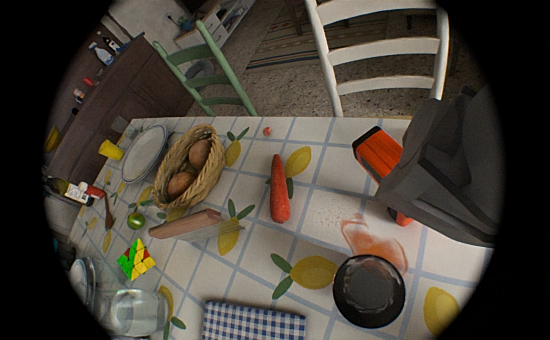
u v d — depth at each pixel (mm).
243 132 572
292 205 406
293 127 499
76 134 1437
